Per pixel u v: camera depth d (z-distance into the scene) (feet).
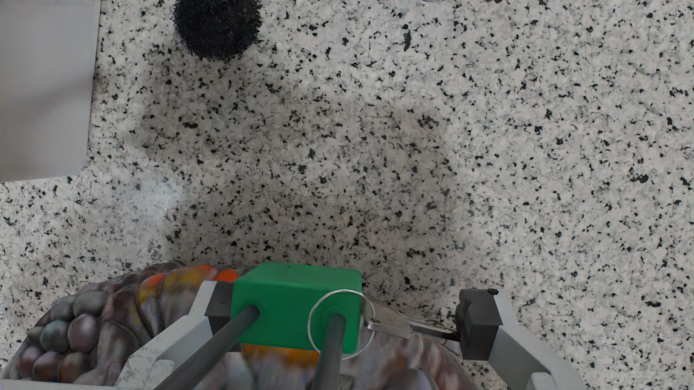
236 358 0.620
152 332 0.690
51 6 0.914
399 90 1.070
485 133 1.063
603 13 1.029
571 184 1.058
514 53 1.048
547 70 1.045
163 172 1.119
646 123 1.038
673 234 1.050
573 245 1.066
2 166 0.848
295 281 0.423
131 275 0.822
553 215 1.065
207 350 0.281
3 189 1.149
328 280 0.444
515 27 1.044
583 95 1.043
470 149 1.068
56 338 0.721
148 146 1.117
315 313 0.409
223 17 0.907
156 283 0.753
